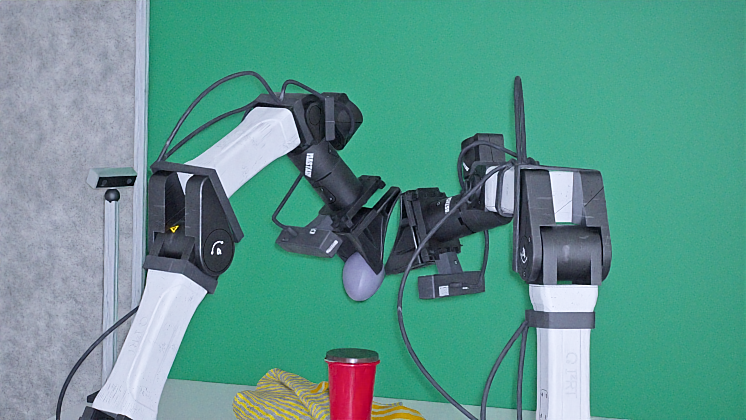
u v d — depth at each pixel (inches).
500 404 101.22
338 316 103.59
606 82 97.51
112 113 113.87
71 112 114.73
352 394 83.75
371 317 102.99
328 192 76.23
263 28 103.11
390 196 76.60
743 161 95.77
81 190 115.10
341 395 83.88
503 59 99.08
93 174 96.83
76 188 115.19
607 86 97.52
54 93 114.95
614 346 98.91
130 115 113.50
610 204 98.15
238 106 104.07
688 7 95.78
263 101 73.44
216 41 104.06
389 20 100.81
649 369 98.46
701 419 97.90
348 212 76.01
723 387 97.35
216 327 105.96
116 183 98.08
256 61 103.45
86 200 115.06
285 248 78.01
